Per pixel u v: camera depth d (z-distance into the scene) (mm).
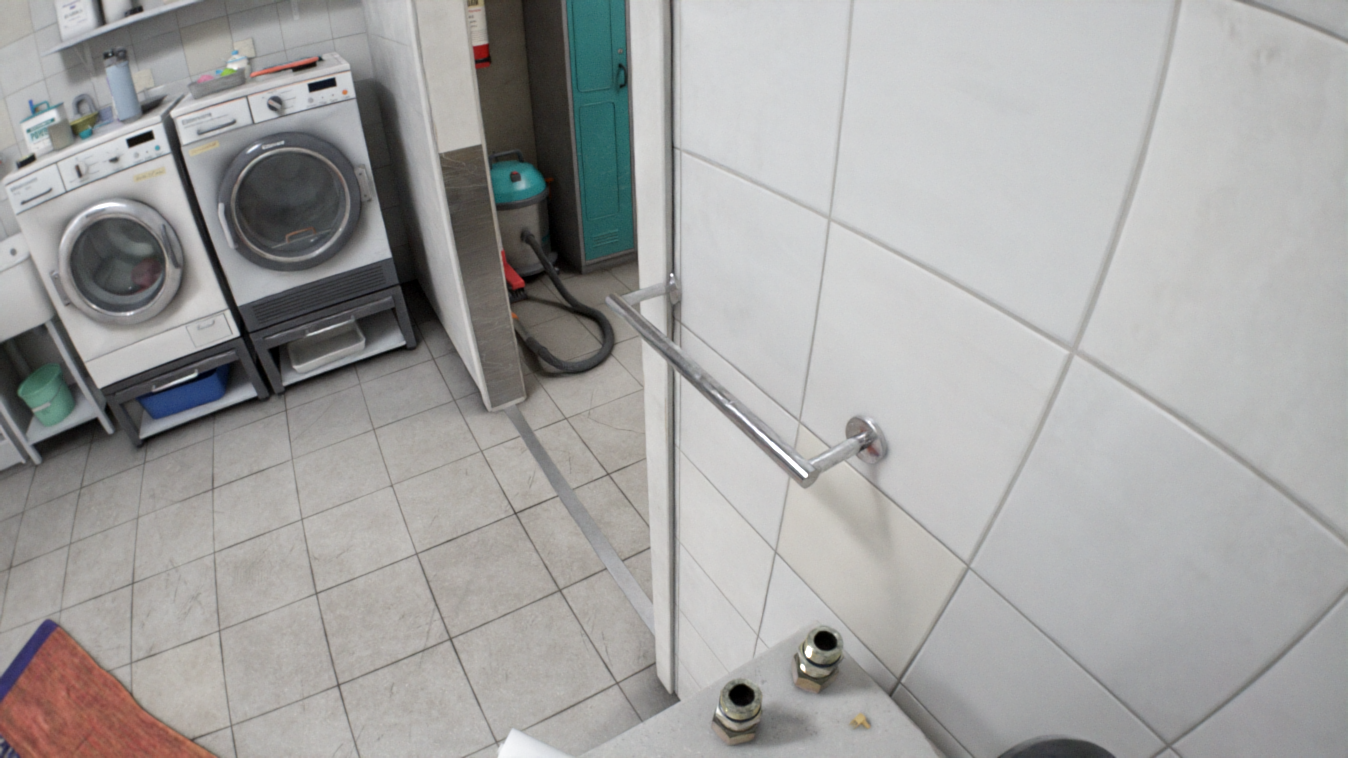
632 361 2335
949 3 289
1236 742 242
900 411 442
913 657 516
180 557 1551
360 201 1955
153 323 1758
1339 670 182
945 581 452
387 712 1245
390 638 1404
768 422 607
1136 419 279
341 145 1849
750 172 498
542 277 2884
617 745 436
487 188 1676
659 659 1269
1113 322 277
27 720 1009
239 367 2258
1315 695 194
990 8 270
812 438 551
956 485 414
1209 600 256
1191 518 260
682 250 638
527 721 1250
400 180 2401
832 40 372
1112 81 232
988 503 392
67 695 1108
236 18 1864
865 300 437
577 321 2566
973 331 361
